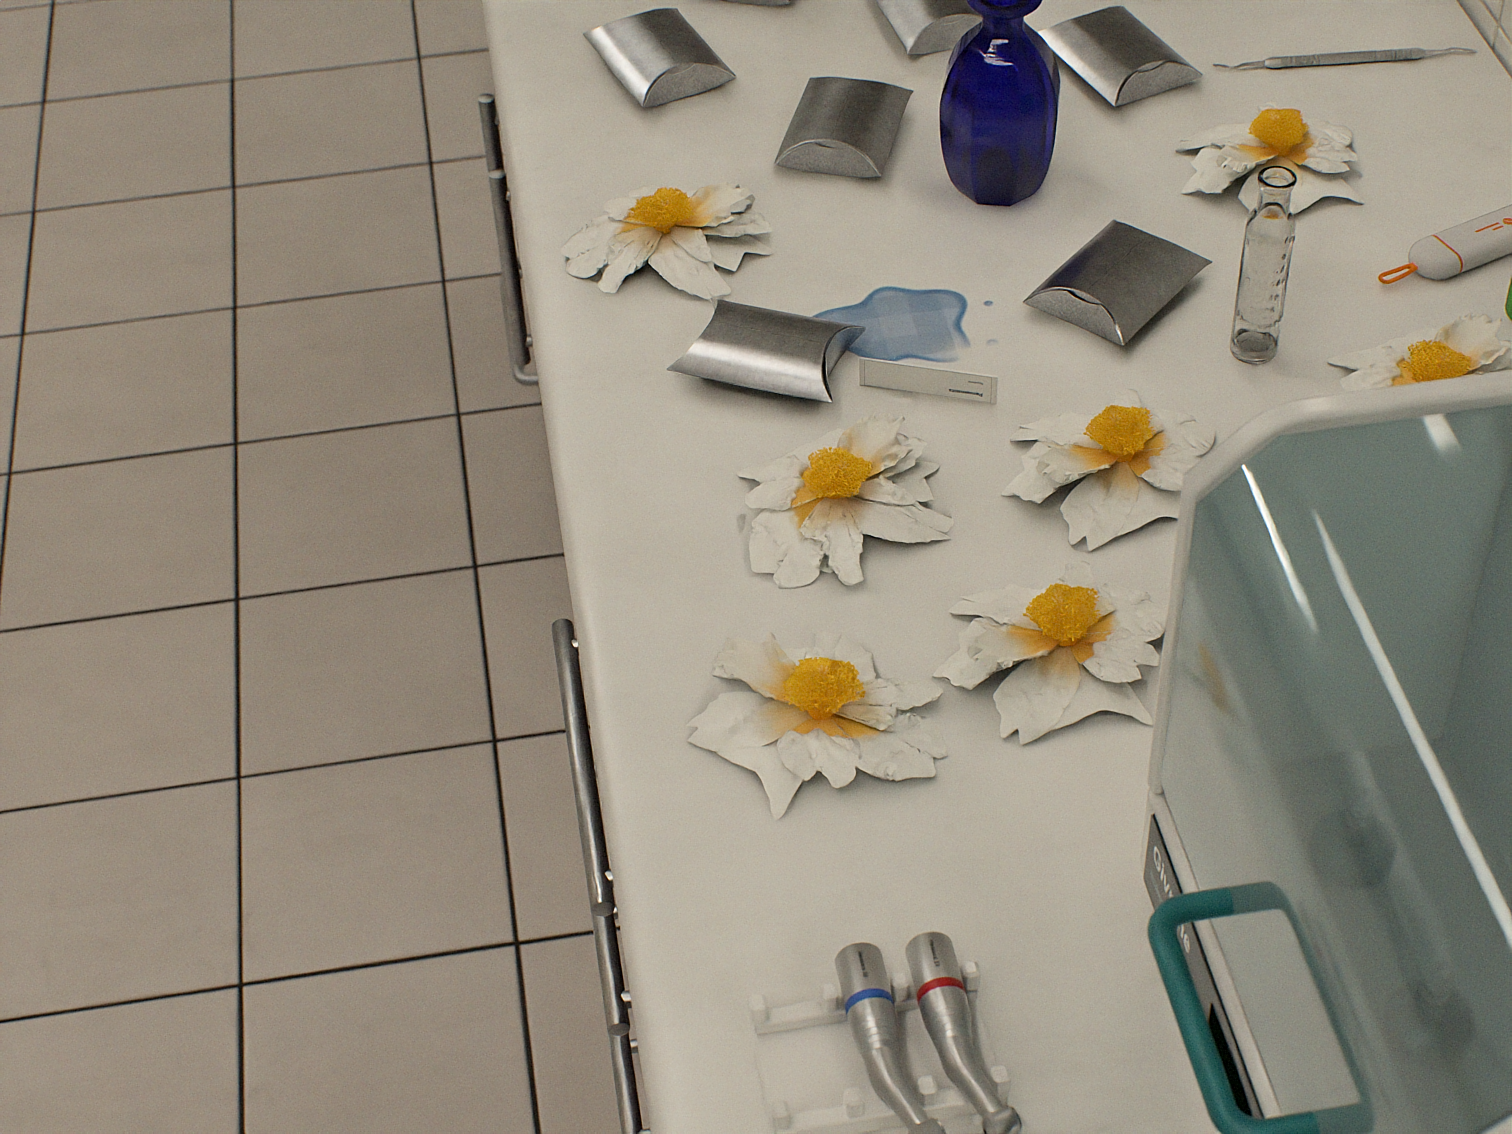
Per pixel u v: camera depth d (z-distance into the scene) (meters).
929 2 1.525
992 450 1.258
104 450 2.657
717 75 1.494
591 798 1.213
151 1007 2.122
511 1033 2.089
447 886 2.207
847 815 1.086
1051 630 1.122
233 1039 2.095
